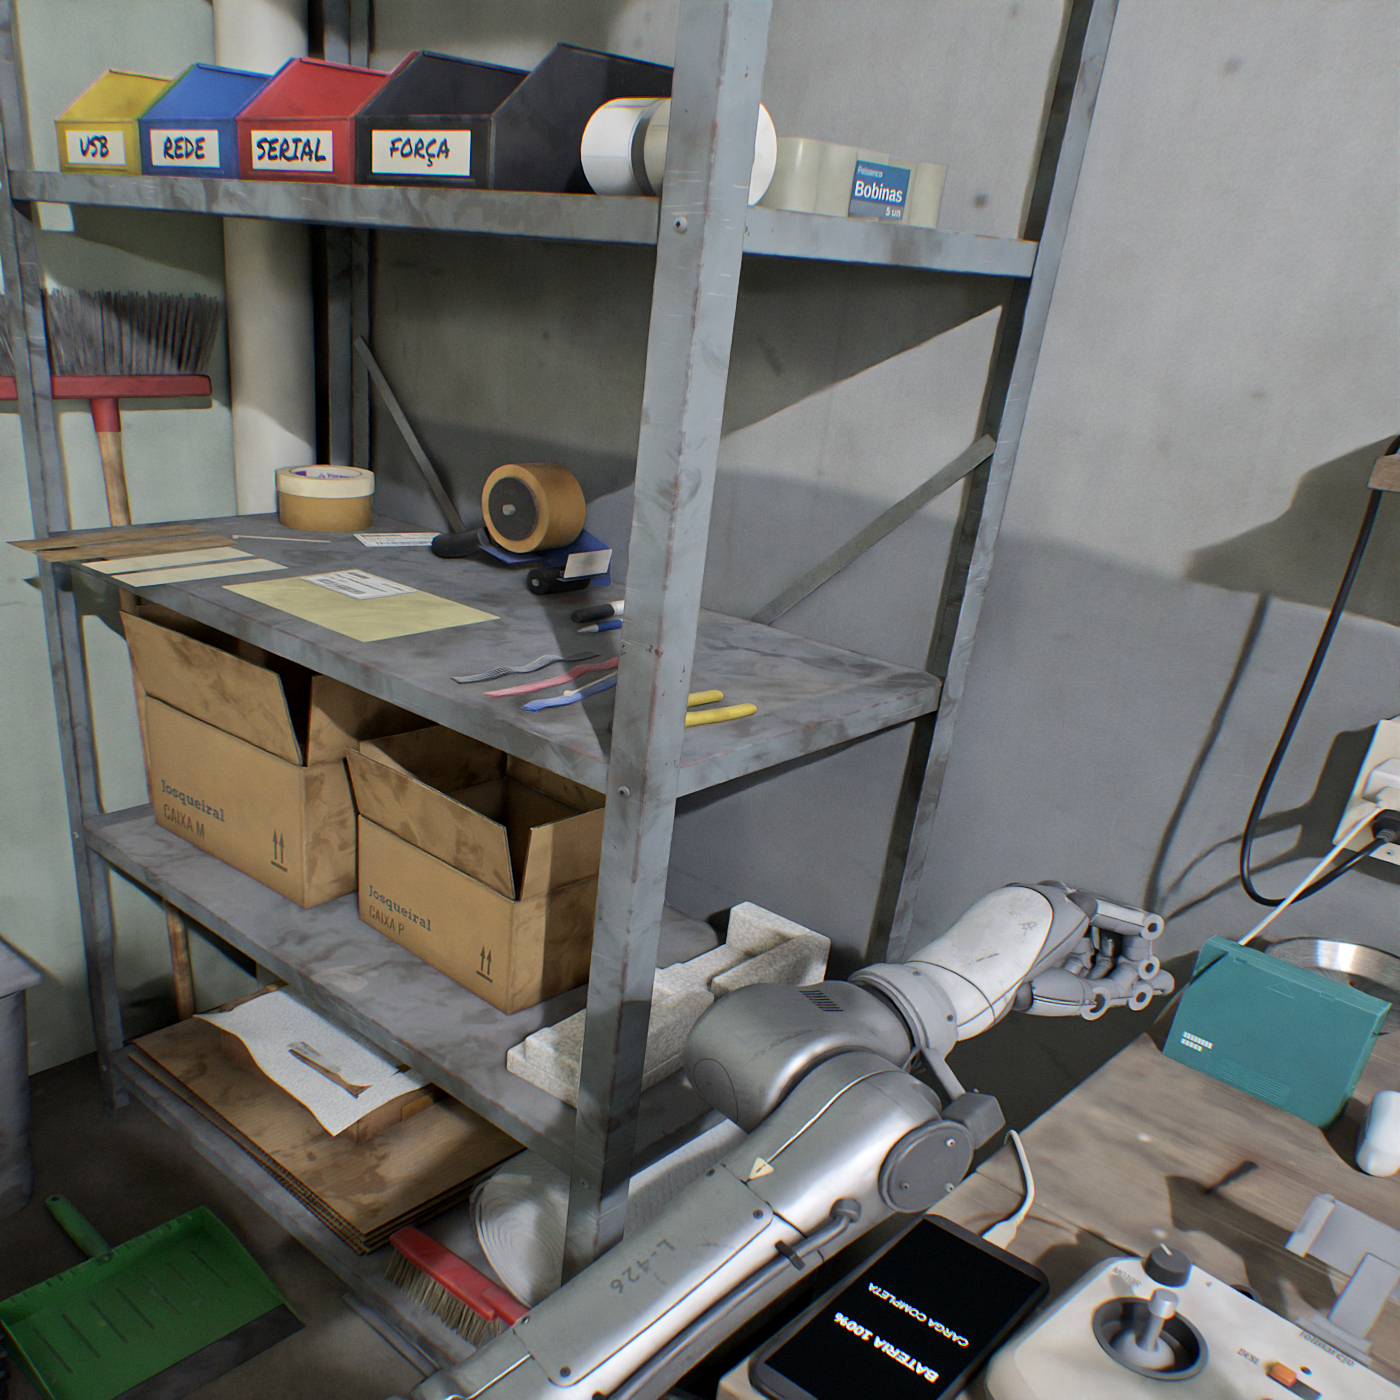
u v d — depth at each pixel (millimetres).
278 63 1446
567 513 1296
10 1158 1550
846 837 1307
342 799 1393
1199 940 1084
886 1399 567
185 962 1815
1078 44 941
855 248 823
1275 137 883
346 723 1349
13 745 1646
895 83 1052
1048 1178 728
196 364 1624
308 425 1648
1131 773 1083
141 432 1607
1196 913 1079
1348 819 939
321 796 1369
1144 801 1082
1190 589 1007
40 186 1203
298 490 1499
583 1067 1012
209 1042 1718
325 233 1590
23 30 1353
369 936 1370
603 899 938
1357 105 847
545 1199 1301
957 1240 664
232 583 1274
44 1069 1866
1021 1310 622
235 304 1563
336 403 1615
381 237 1523
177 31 1459
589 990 979
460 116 881
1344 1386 552
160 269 1547
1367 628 931
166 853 1514
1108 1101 802
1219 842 1049
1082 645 1080
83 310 1503
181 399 1627
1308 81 862
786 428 1217
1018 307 1025
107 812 1778
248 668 1307
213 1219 1561
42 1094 1815
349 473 1574
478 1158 1541
